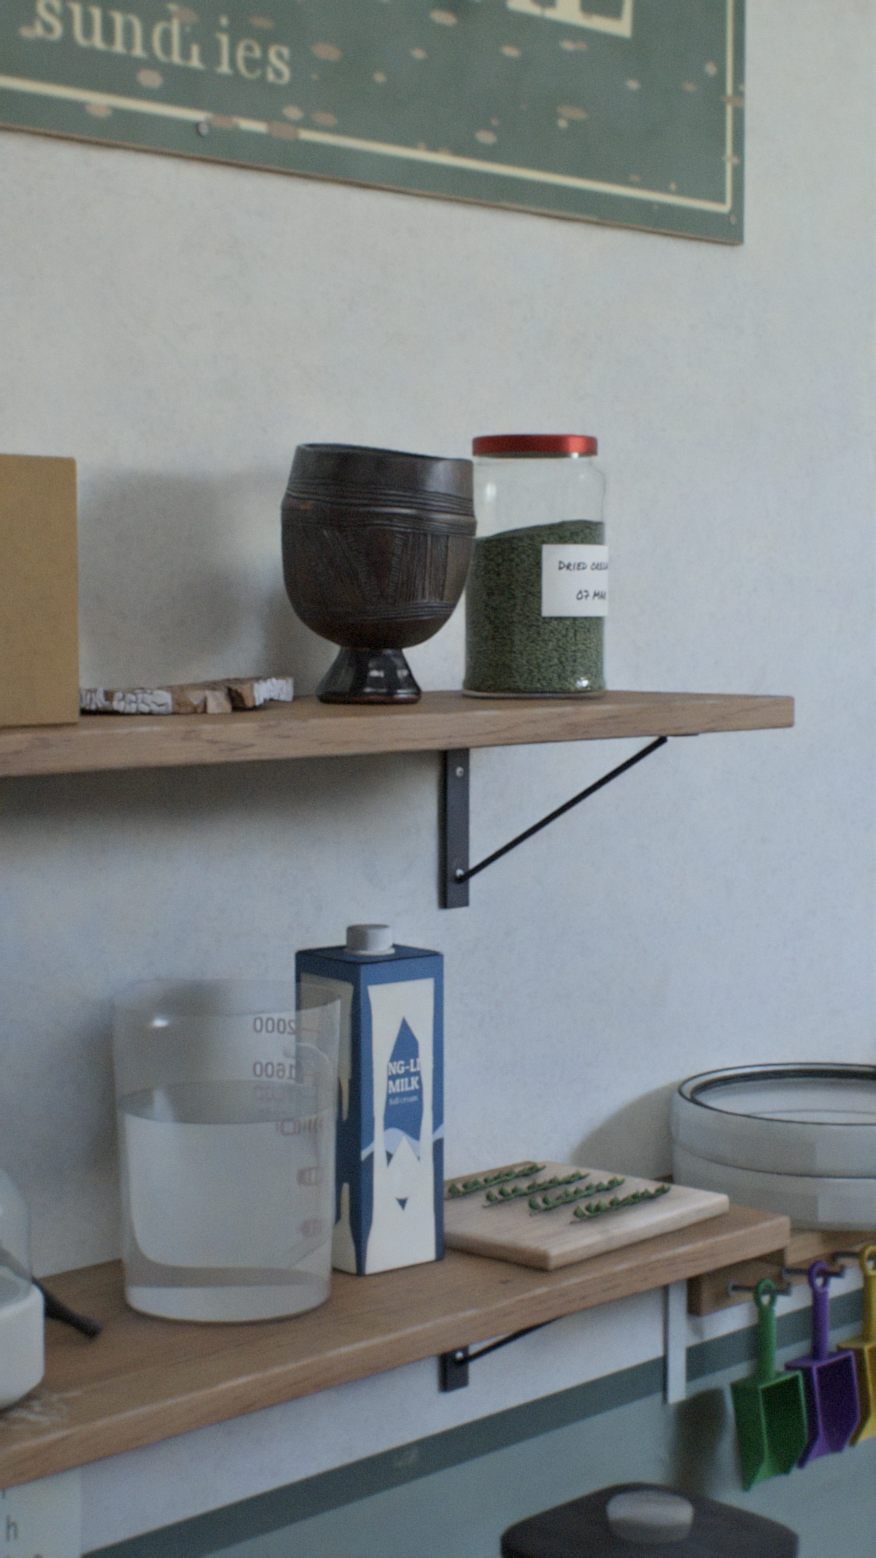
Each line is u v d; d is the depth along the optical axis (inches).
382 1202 61.76
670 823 78.69
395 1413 71.12
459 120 69.76
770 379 81.24
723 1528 56.97
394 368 68.99
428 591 60.15
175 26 62.37
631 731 61.81
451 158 69.61
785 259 81.49
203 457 64.24
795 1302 84.84
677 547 78.25
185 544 63.96
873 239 84.96
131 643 62.87
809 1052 84.69
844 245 83.78
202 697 56.24
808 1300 85.38
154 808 63.67
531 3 71.62
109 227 61.71
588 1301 61.73
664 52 75.96
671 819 78.72
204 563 64.45
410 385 69.47
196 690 56.17
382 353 68.63
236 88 63.89
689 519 78.60
